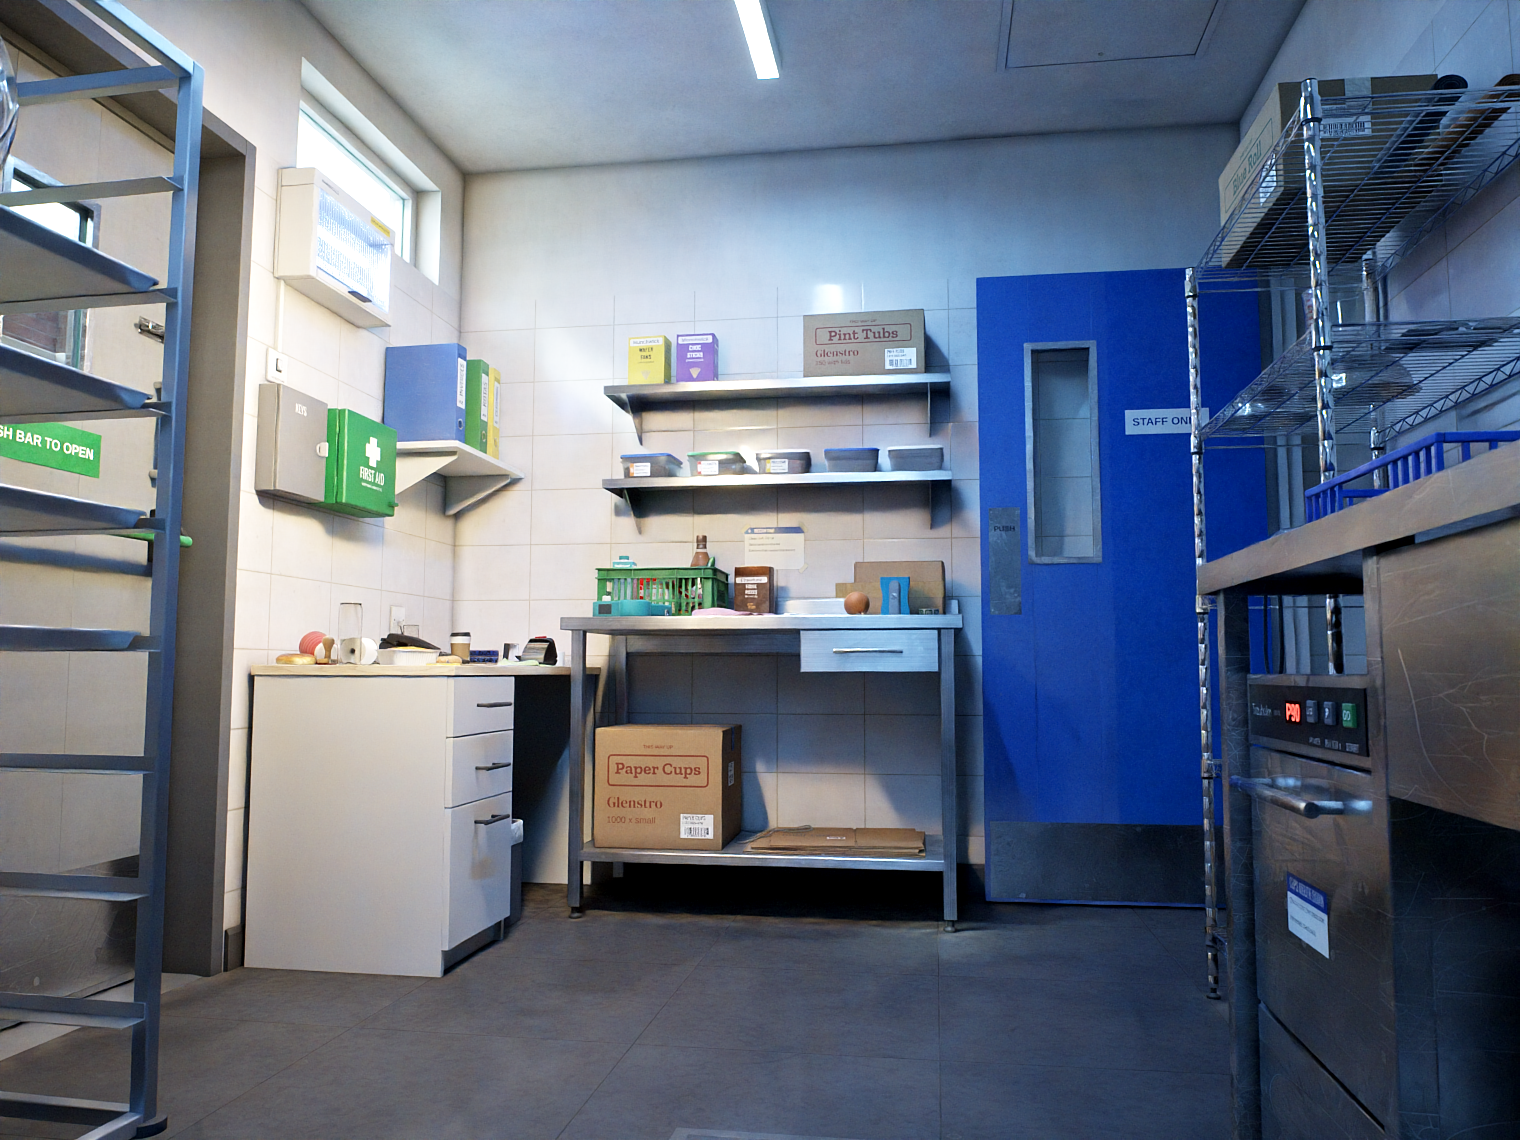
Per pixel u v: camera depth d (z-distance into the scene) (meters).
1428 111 1.837
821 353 3.688
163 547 1.543
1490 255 2.087
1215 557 3.523
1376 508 1.014
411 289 3.752
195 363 2.809
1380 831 1.077
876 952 2.927
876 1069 2.064
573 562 3.999
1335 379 2.109
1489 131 2.081
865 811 3.766
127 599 2.606
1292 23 3.188
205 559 2.758
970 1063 2.095
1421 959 1.046
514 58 3.391
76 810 2.439
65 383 1.406
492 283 4.141
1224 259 2.565
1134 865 3.480
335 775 2.761
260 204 2.902
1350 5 2.757
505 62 3.413
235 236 2.823
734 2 3.104
